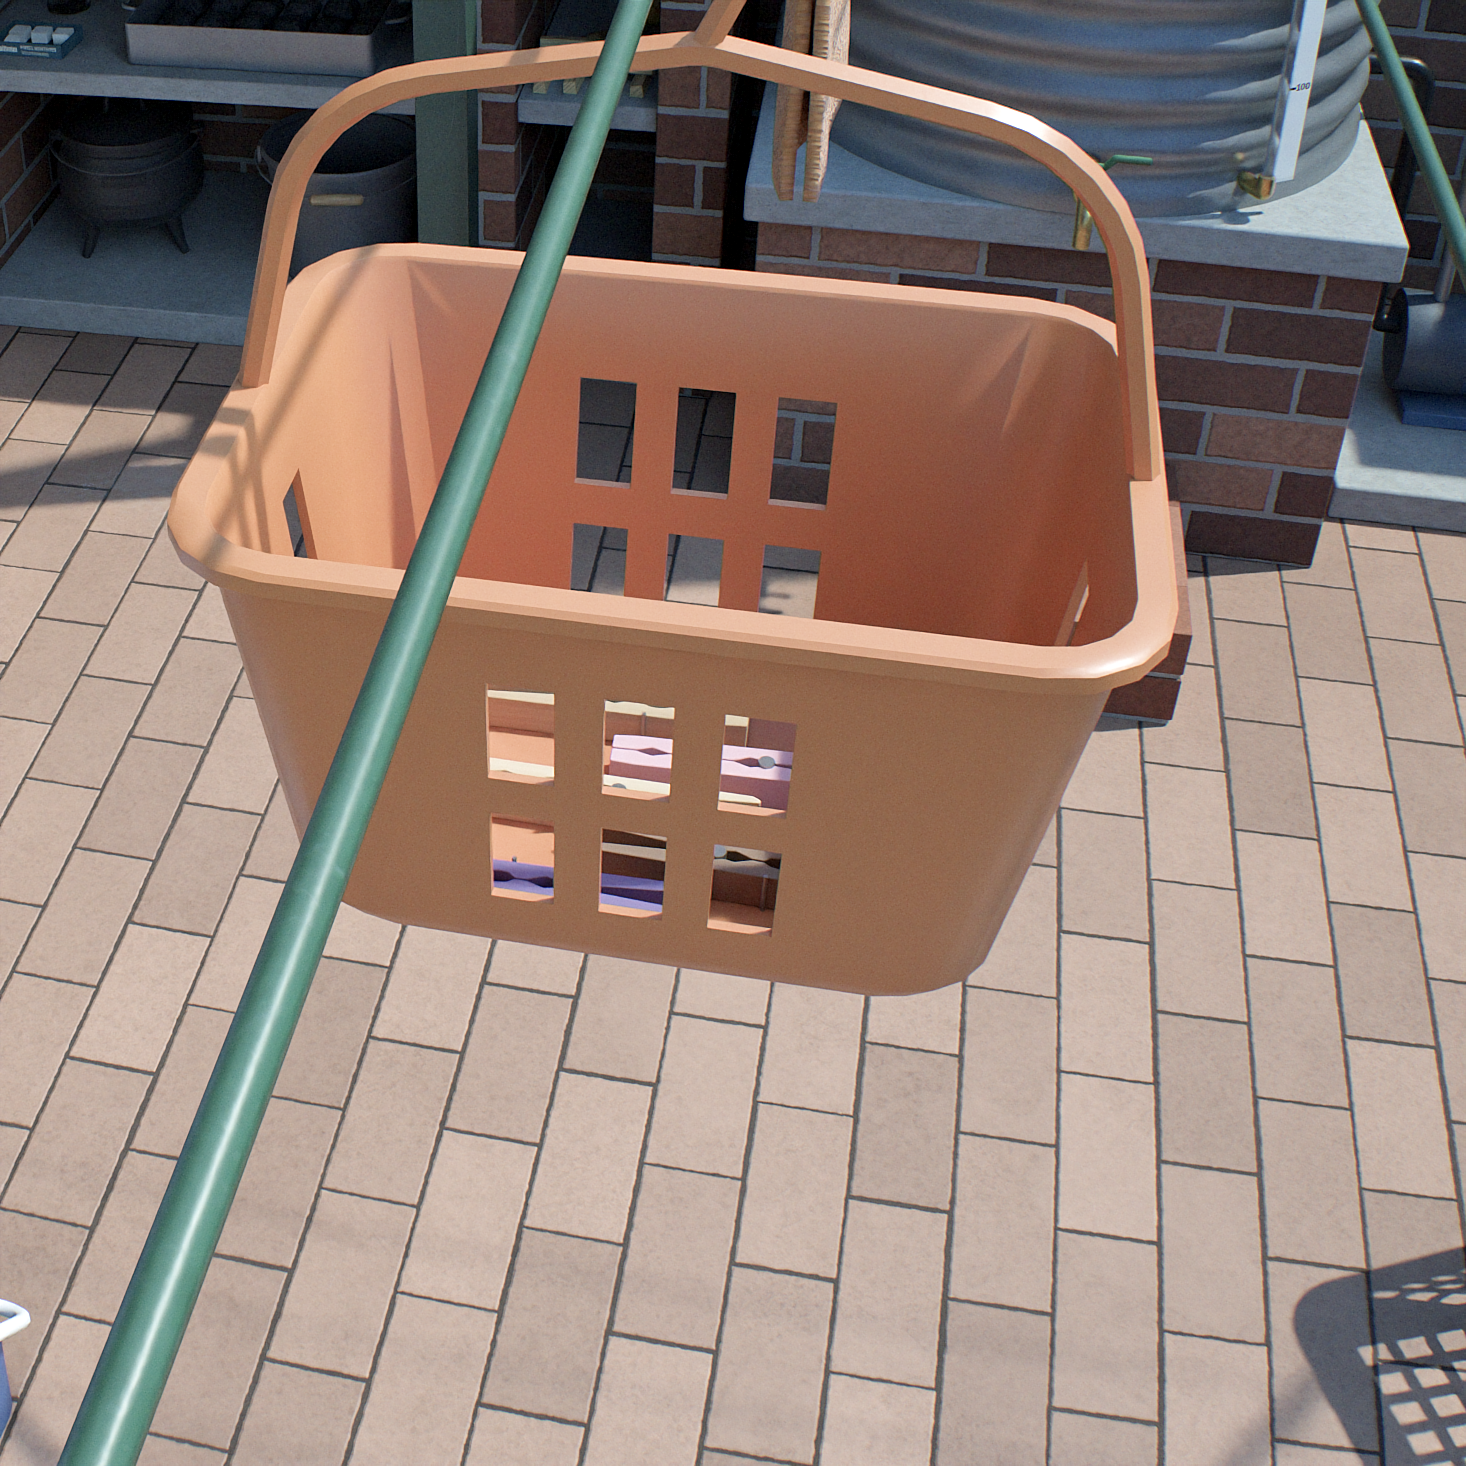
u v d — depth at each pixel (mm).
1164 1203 2163
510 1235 2216
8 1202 2299
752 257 3881
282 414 487
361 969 2544
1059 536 484
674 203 3321
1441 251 3528
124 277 3860
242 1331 2145
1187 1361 2004
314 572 419
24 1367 2126
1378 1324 2007
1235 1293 2061
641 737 530
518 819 523
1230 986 2396
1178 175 2763
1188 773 2694
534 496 540
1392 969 2388
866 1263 2145
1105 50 2664
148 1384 123
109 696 2996
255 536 470
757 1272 2150
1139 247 397
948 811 417
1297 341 2828
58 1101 2412
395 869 479
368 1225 2241
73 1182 2316
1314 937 2443
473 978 2518
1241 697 2804
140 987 2547
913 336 490
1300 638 2892
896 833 425
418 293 524
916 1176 2228
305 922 152
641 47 405
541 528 543
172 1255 130
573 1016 2457
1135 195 2771
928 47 2811
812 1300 2115
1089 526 452
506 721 551
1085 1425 1962
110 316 3790
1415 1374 1954
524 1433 2022
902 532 513
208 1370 2109
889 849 429
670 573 3130
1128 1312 2060
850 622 529
